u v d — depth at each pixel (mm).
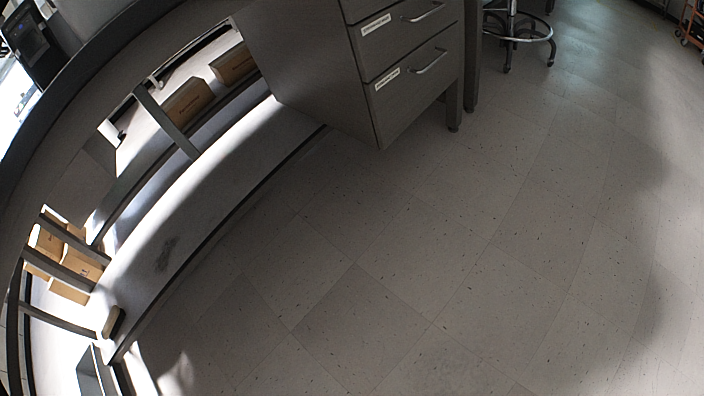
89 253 913
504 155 921
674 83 907
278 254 904
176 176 1324
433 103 1152
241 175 874
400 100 614
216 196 849
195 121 1211
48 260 558
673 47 1136
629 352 440
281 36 565
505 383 536
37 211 159
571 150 861
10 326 219
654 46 1167
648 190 672
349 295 776
